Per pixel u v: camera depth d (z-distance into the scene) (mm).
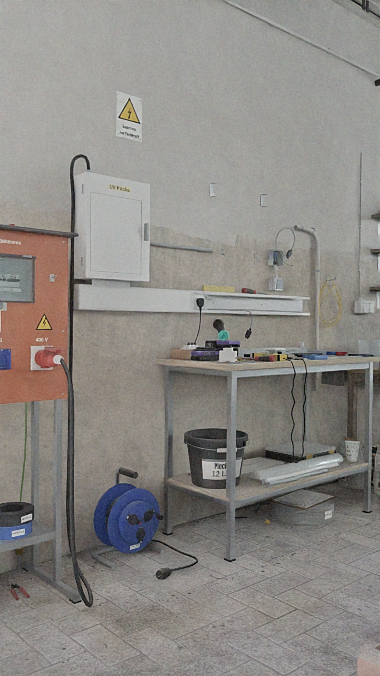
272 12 3535
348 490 3812
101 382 2807
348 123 4049
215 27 3240
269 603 2259
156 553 2739
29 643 1962
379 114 4292
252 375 2728
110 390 2840
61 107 2648
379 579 2482
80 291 2653
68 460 2658
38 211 2586
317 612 2192
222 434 3024
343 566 2612
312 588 2391
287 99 3636
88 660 1867
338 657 1897
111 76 2815
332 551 2783
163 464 3058
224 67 3289
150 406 2997
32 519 2327
